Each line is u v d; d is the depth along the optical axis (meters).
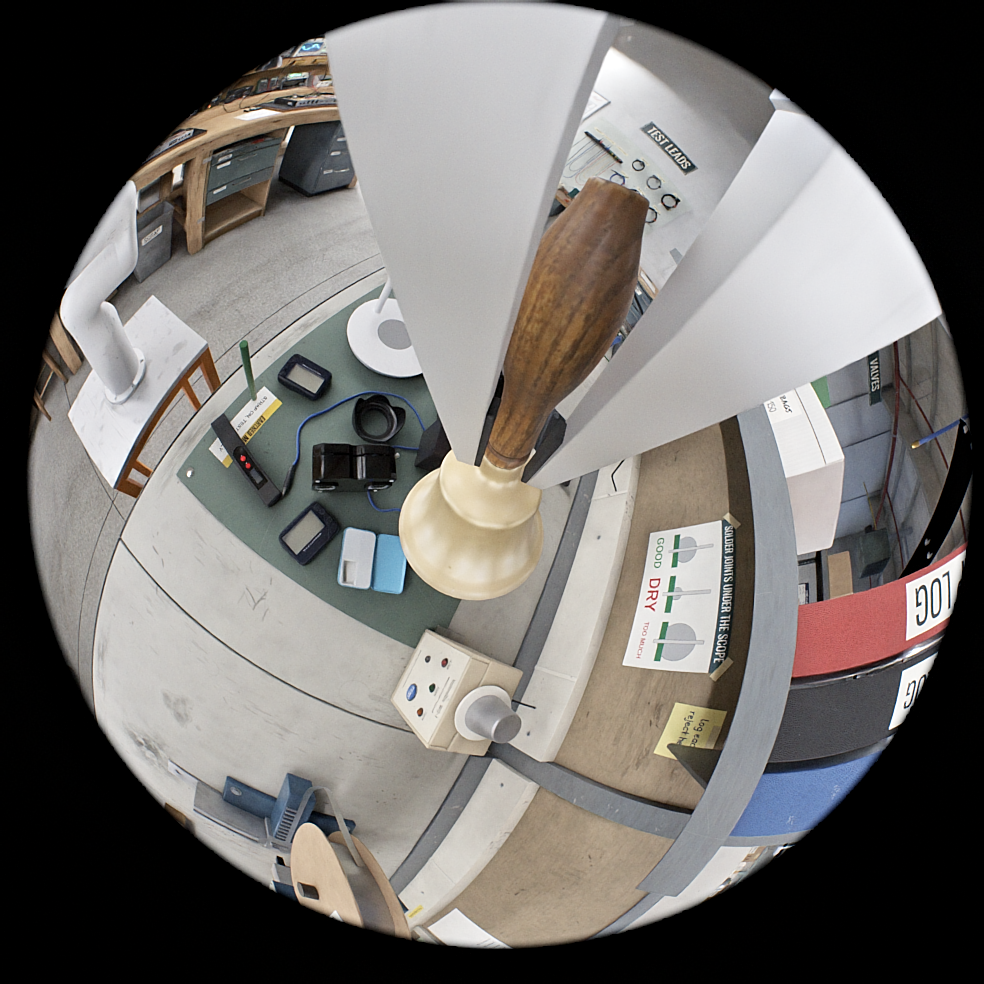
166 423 0.683
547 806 0.275
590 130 1.205
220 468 0.284
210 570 0.247
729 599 0.348
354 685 0.325
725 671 0.277
